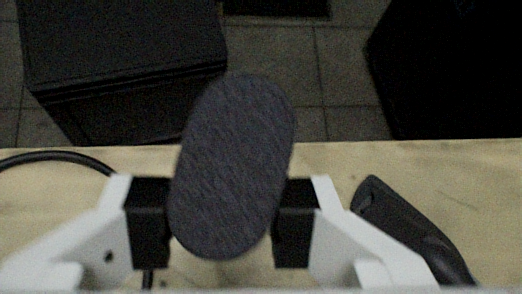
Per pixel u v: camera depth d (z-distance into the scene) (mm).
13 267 75
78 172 289
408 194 312
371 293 64
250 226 84
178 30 915
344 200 304
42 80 840
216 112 85
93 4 912
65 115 976
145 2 929
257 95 87
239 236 83
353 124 1364
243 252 83
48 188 283
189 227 82
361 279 76
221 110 86
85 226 86
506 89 840
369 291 65
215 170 84
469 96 945
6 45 1317
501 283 297
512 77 821
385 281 76
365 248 85
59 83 843
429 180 317
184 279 274
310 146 316
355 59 1449
